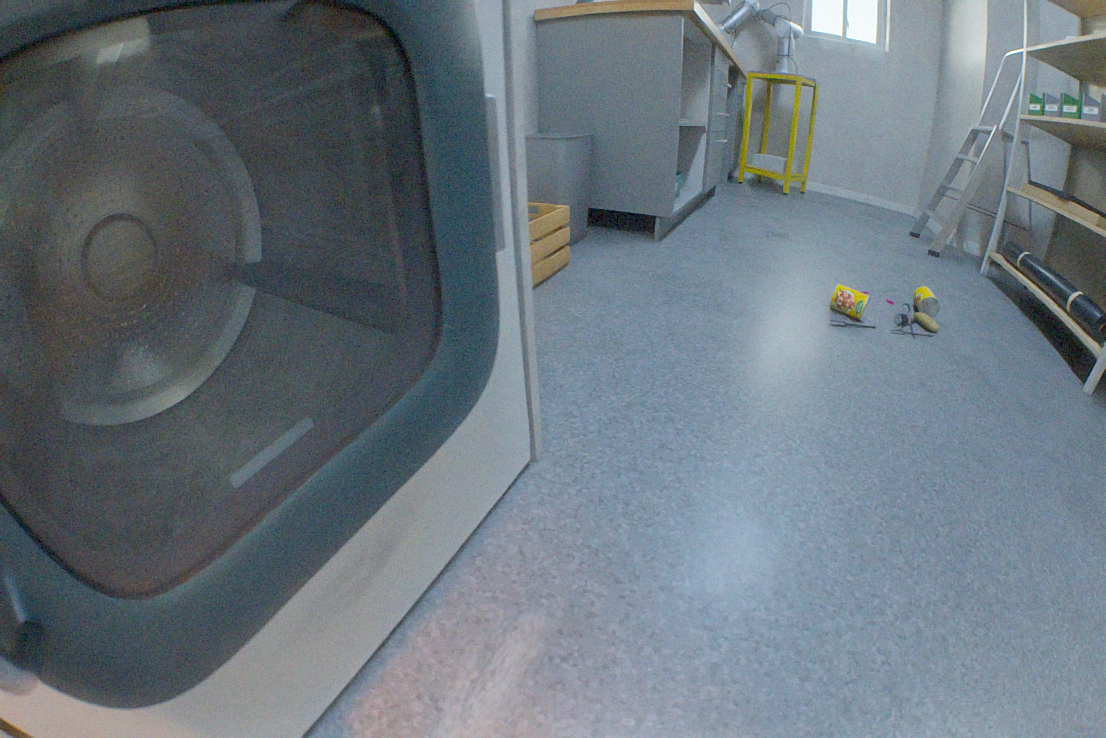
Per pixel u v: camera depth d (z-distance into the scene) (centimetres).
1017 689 22.2
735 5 244.7
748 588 44.2
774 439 65.8
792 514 52.8
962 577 38.6
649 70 122.2
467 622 41.7
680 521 53.4
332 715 30.4
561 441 67.0
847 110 250.0
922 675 29.6
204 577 15.8
